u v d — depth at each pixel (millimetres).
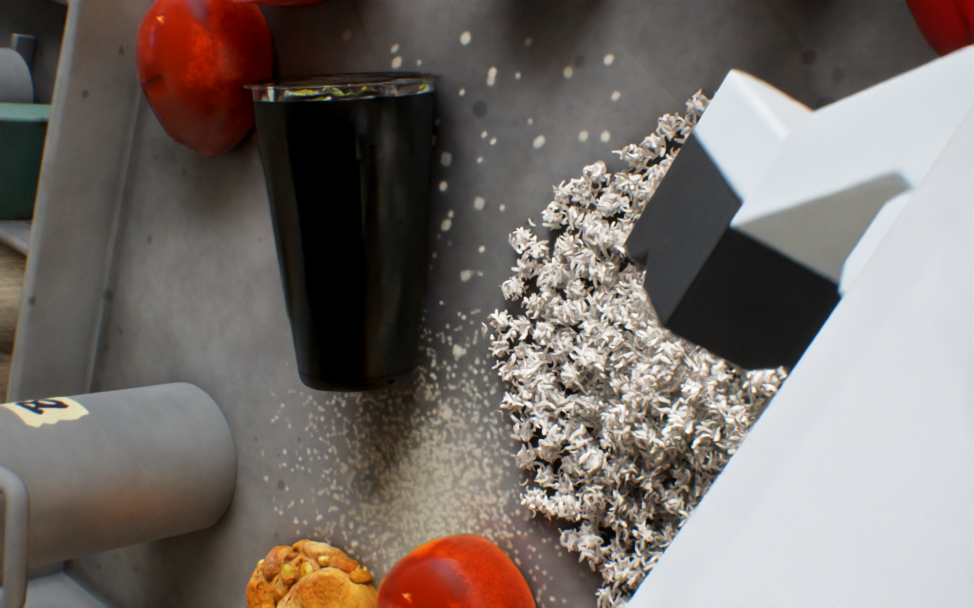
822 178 74
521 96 679
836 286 87
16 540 656
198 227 830
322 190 656
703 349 88
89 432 750
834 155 74
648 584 56
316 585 753
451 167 708
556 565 683
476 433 709
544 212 665
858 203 72
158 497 777
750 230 84
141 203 862
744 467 53
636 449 619
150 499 772
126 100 849
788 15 590
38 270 842
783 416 51
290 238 673
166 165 845
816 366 51
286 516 798
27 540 661
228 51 754
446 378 718
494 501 703
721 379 574
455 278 711
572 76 660
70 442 737
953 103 64
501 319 686
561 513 669
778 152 82
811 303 88
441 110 710
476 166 698
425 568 675
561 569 681
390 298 678
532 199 679
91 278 876
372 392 751
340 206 658
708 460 596
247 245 804
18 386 861
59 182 831
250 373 809
